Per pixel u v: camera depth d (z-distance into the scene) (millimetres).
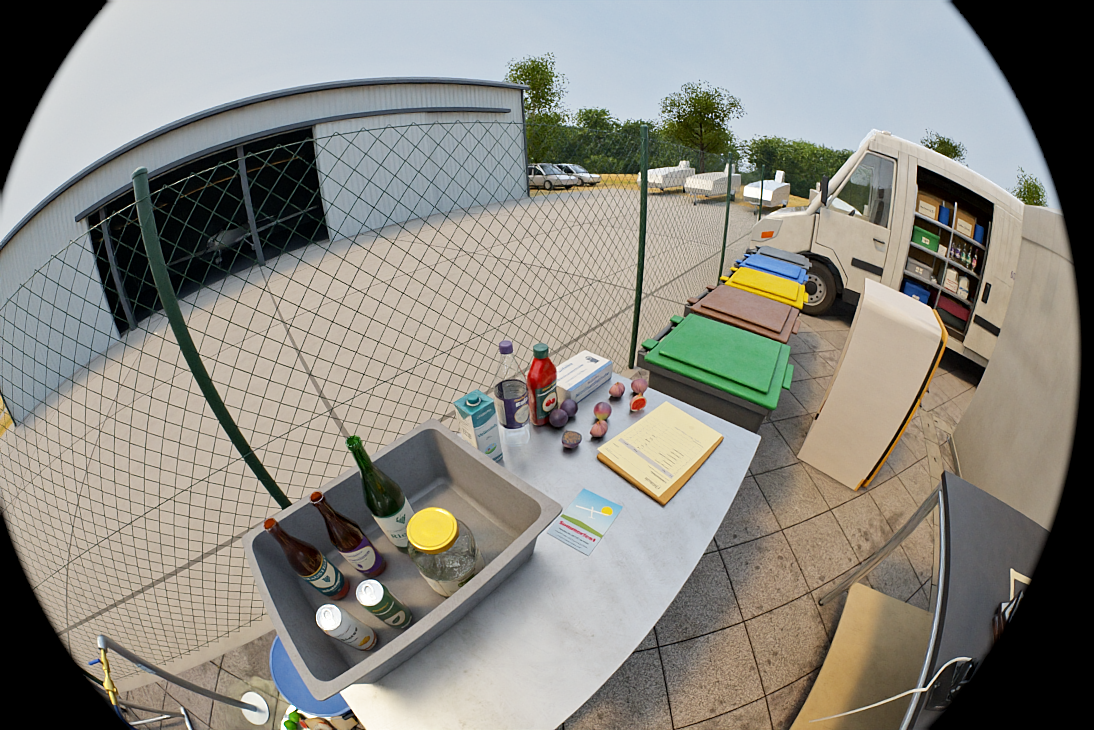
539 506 572
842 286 2901
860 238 2471
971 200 1506
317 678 269
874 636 494
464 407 759
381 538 656
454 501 753
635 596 527
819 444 1523
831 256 2839
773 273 2004
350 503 634
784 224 3147
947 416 1491
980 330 1370
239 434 809
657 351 1217
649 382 1255
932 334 821
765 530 1327
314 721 568
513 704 358
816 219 2808
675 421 925
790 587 1020
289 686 526
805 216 2906
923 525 904
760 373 1018
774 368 1037
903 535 562
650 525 665
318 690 249
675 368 1120
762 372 1022
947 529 315
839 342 2780
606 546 634
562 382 1037
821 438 1506
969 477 813
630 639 451
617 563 597
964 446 1008
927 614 385
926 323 855
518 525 654
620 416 984
